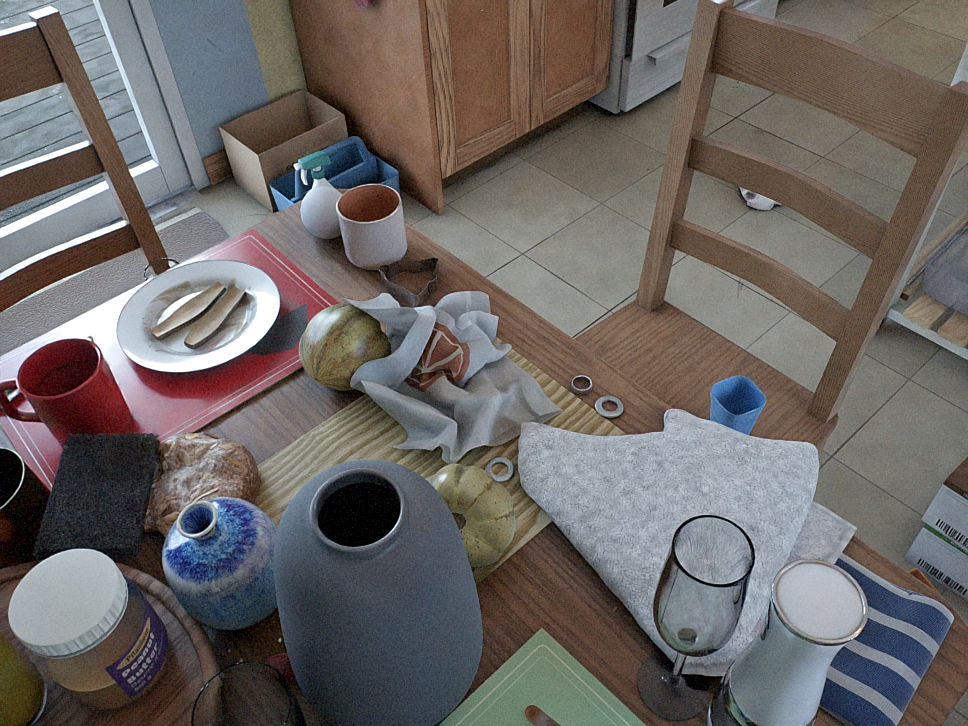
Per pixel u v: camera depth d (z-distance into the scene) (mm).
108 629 616
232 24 2304
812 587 522
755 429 1254
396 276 1069
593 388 928
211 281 1053
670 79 2669
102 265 2275
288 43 2451
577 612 752
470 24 2087
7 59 1164
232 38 2326
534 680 708
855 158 2469
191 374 964
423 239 1116
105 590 620
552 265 2209
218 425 917
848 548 783
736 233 2263
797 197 1159
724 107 2685
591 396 921
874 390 1877
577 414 902
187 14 2206
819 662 529
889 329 2000
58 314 2157
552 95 2441
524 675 711
